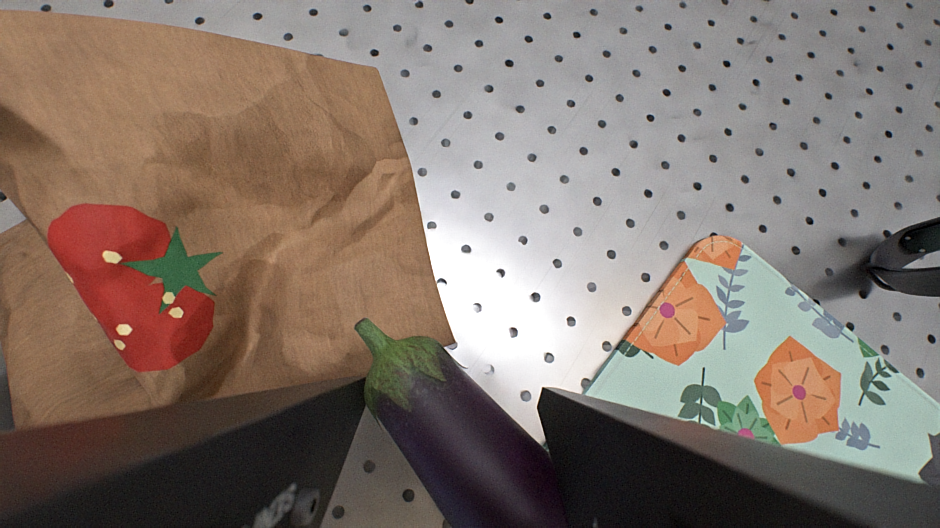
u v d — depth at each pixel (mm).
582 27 209
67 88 96
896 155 210
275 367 147
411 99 190
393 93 190
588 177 189
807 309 180
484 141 189
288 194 148
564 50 205
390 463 153
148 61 107
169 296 114
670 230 187
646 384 165
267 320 153
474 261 175
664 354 169
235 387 152
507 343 168
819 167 203
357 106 162
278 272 156
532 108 195
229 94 120
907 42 229
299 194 151
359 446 154
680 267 179
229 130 121
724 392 168
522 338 169
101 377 128
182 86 111
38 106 92
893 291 191
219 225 129
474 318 169
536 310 172
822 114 211
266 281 156
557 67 202
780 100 211
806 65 218
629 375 166
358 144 160
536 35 205
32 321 135
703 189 194
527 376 166
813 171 203
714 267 181
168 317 113
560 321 172
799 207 197
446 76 195
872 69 222
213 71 118
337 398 77
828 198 200
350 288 149
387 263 152
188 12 189
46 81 93
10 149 90
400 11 201
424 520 150
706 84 209
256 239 146
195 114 113
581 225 183
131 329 105
